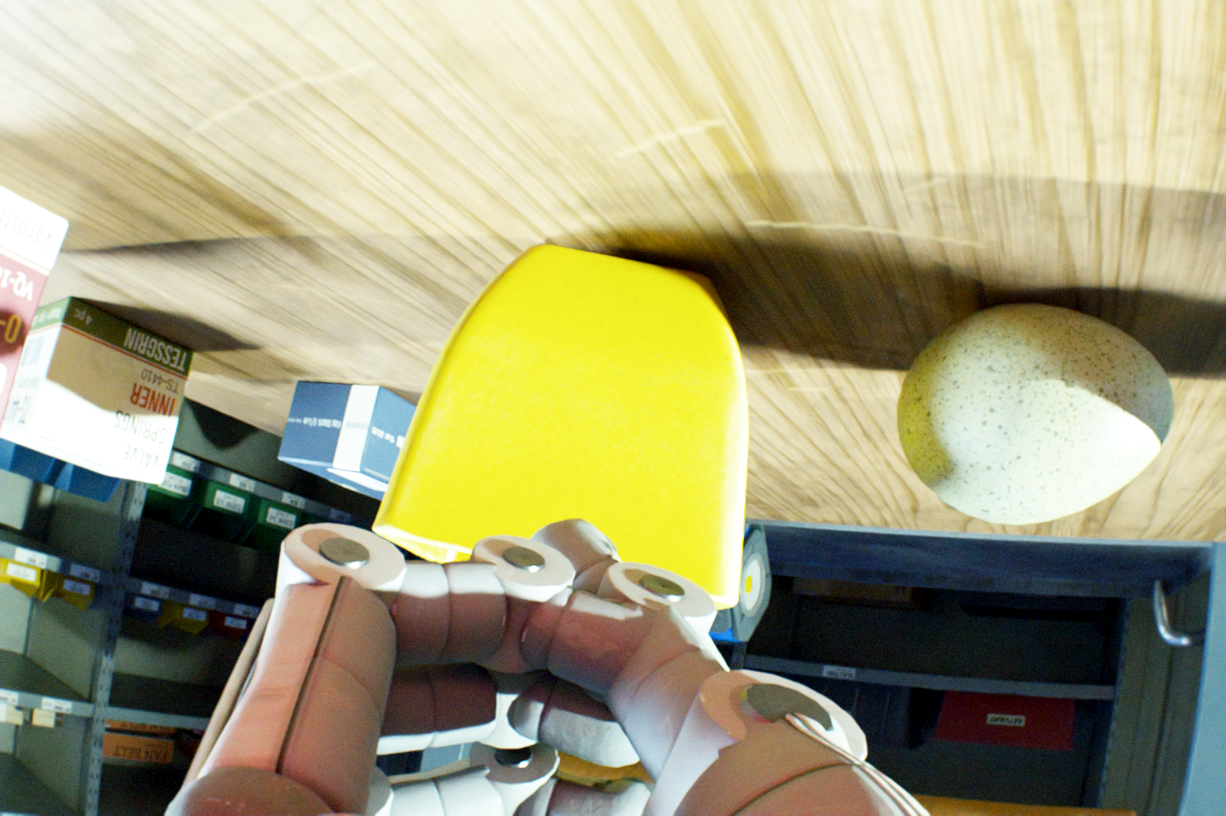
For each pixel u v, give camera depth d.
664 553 0.197
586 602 0.120
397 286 0.292
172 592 1.721
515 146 0.192
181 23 0.154
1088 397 0.183
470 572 0.117
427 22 0.151
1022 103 0.140
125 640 2.015
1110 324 0.216
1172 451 0.309
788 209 0.198
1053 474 0.188
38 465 1.522
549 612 0.119
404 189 0.221
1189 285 0.184
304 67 0.169
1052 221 0.175
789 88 0.154
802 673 1.899
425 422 0.204
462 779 0.128
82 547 1.696
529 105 0.175
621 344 0.216
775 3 0.131
